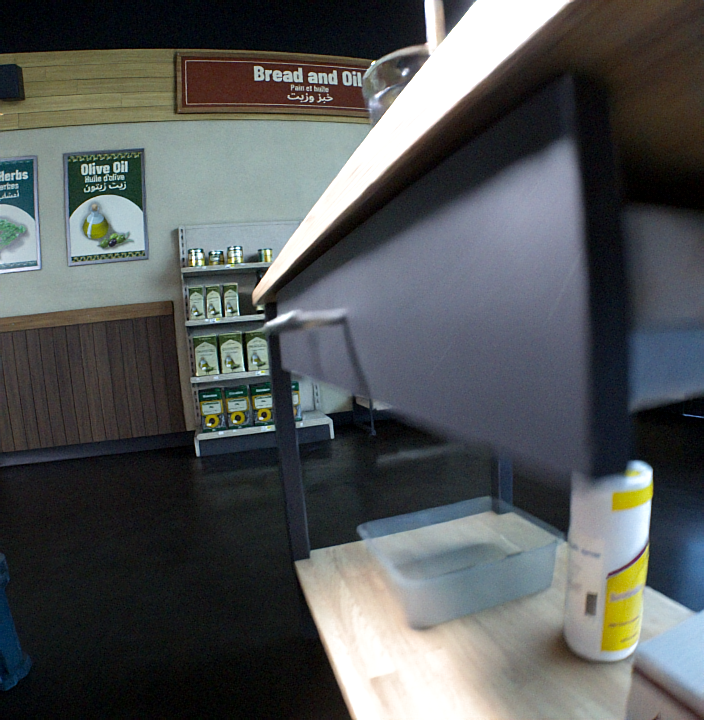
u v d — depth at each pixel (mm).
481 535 1015
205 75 2932
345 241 308
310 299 438
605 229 111
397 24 3359
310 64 3150
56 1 2584
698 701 229
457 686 560
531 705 508
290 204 3242
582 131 107
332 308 360
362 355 298
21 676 842
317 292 406
